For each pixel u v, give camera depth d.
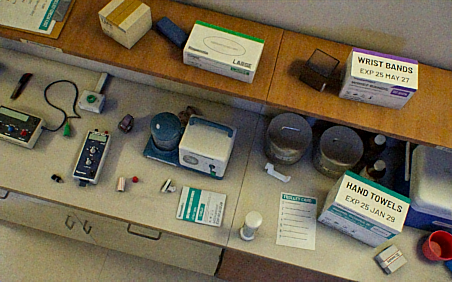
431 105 1.434
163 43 1.451
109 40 1.440
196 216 1.773
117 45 1.434
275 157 1.870
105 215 1.772
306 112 1.395
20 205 2.083
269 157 1.911
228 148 1.703
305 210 1.832
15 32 1.424
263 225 1.794
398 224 1.585
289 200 1.844
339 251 1.774
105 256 2.571
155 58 1.425
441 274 1.768
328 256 1.763
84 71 2.022
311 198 1.855
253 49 1.388
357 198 1.614
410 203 1.675
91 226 2.109
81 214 1.946
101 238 2.301
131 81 2.020
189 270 2.575
